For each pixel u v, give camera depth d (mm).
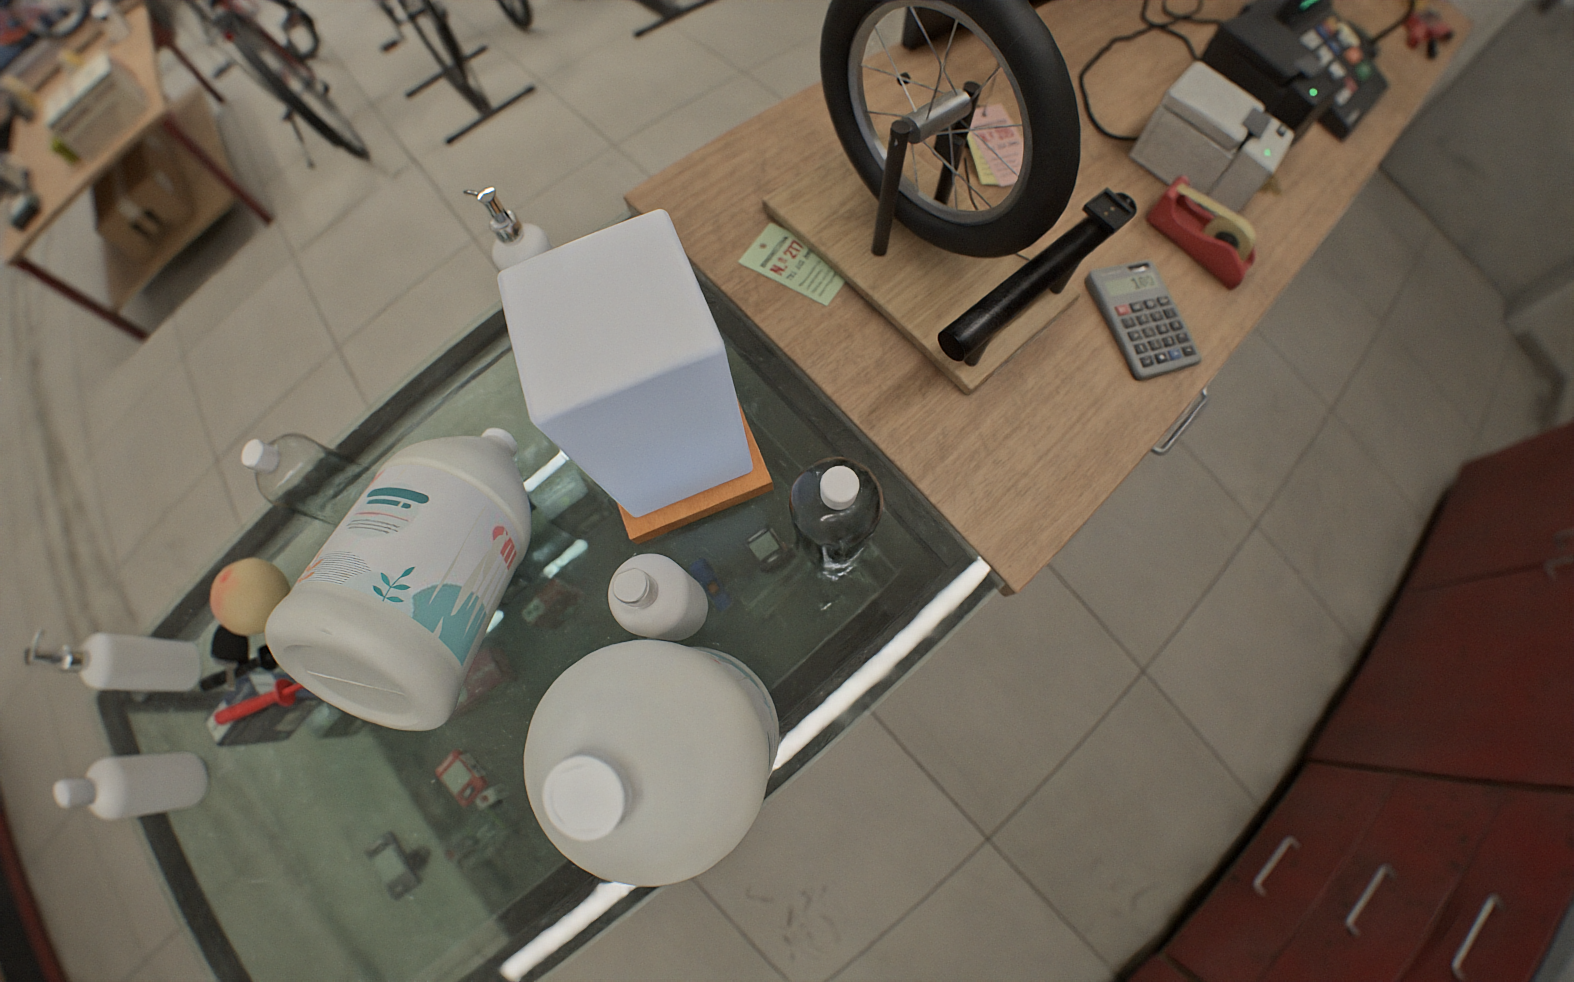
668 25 2095
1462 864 678
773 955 1236
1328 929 817
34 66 1972
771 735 429
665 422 387
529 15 1962
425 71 2069
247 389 1647
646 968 1221
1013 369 621
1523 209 1530
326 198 1875
